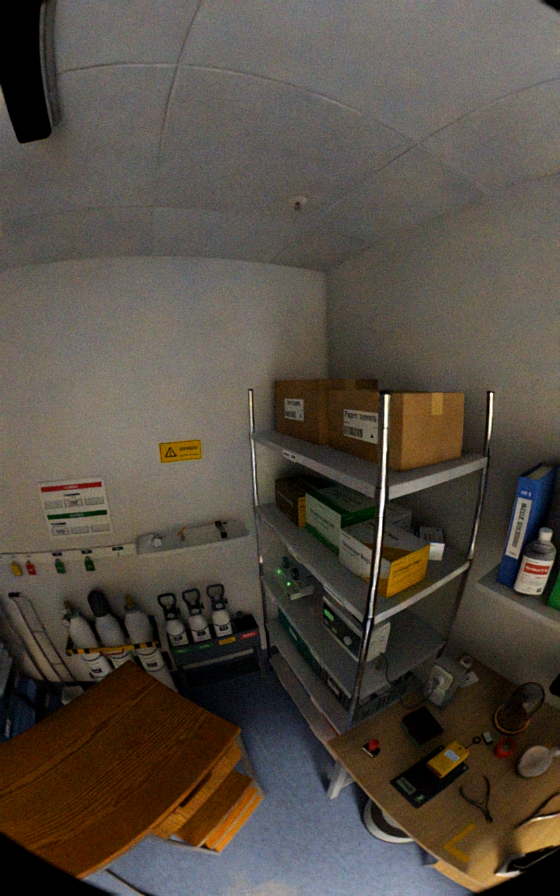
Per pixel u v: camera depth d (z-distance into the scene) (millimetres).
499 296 756
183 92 331
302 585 1396
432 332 1036
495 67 171
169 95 330
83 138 372
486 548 878
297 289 1570
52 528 1130
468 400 932
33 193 489
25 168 369
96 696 584
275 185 768
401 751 526
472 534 878
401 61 243
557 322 599
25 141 243
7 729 422
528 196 547
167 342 1316
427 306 1035
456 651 949
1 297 887
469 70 211
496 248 717
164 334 1304
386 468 614
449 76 249
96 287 1117
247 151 586
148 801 271
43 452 1103
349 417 919
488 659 798
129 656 1218
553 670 536
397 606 724
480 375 876
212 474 1501
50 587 1142
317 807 652
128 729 498
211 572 1560
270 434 1358
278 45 229
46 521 1118
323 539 1098
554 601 473
